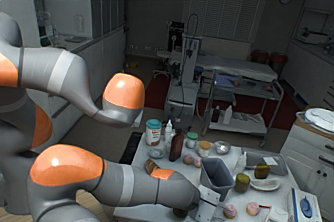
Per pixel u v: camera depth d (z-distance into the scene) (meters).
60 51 0.630
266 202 1.208
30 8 1.791
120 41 4.300
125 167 0.732
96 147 2.665
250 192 1.257
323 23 5.156
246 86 2.910
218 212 1.118
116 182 0.675
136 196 0.708
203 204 0.894
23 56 0.570
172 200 0.743
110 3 3.478
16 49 0.574
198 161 1.361
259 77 3.718
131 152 2.654
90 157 0.644
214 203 0.922
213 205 0.918
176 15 5.445
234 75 3.646
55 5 2.864
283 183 1.349
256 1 5.073
